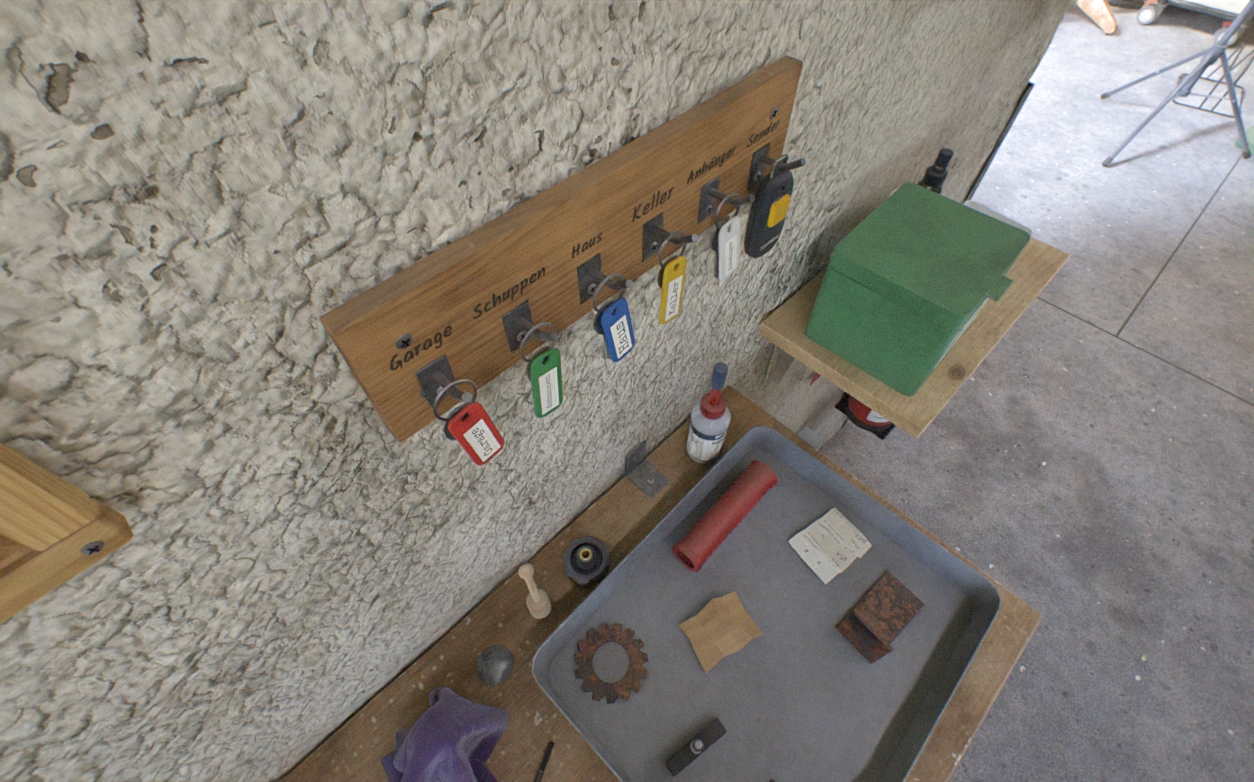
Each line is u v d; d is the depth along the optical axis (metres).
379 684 0.509
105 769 0.325
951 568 0.548
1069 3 0.822
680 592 0.557
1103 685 1.301
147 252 0.194
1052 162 2.495
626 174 0.318
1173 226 2.231
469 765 0.437
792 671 0.514
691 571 0.569
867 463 1.645
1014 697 1.290
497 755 0.482
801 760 0.475
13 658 0.245
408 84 0.225
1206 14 3.330
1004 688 1.301
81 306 0.190
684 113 0.343
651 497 0.617
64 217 0.174
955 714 0.494
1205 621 1.378
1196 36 3.170
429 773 0.429
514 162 0.284
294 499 0.308
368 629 0.441
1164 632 1.365
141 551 0.258
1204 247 2.157
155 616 0.289
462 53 0.235
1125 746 1.232
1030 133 2.631
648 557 0.578
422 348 0.284
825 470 0.601
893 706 0.497
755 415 0.679
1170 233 2.207
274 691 0.403
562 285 0.335
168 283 0.206
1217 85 2.631
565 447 0.501
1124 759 1.218
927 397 0.593
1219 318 1.947
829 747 0.480
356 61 0.206
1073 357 1.859
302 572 0.349
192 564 0.286
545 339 0.302
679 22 0.308
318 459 0.307
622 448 0.599
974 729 0.487
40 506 0.198
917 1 0.488
